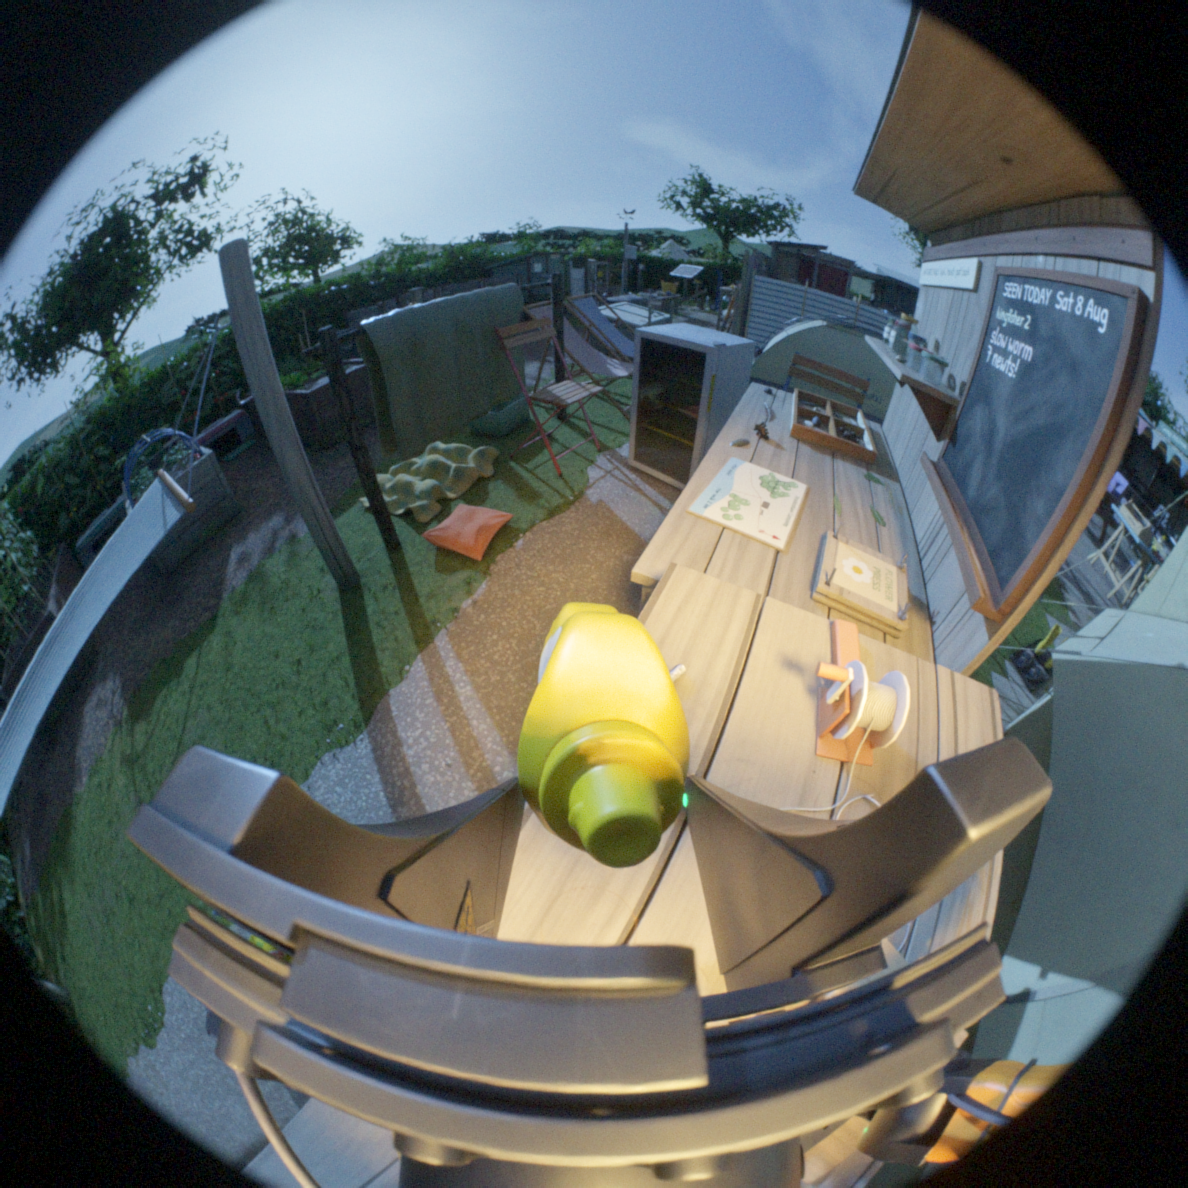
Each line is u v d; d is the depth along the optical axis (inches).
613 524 79.79
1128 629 25.28
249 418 127.87
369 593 67.36
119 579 25.07
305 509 54.38
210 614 63.28
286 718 49.48
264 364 37.28
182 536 73.55
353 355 159.96
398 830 2.50
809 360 65.11
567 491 87.98
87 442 62.86
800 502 32.35
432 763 47.02
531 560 72.72
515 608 65.00
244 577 70.95
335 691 53.44
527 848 11.24
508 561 72.59
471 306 67.33
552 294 87.89
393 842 2.00
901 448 39.27
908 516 32.35
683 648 16.62
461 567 71.65
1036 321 9.44
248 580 70.23
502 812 4.14
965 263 17.33
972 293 18.09
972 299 18.34
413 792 44.13
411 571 71.11
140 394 82.45
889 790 11.64
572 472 93.69
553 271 235.02
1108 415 5.28
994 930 16.94
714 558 27.44
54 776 25.92
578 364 109.25
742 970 2.53
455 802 43.69
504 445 104.48
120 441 79.21
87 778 30.84
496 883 3.71
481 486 90.22
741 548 28.20
